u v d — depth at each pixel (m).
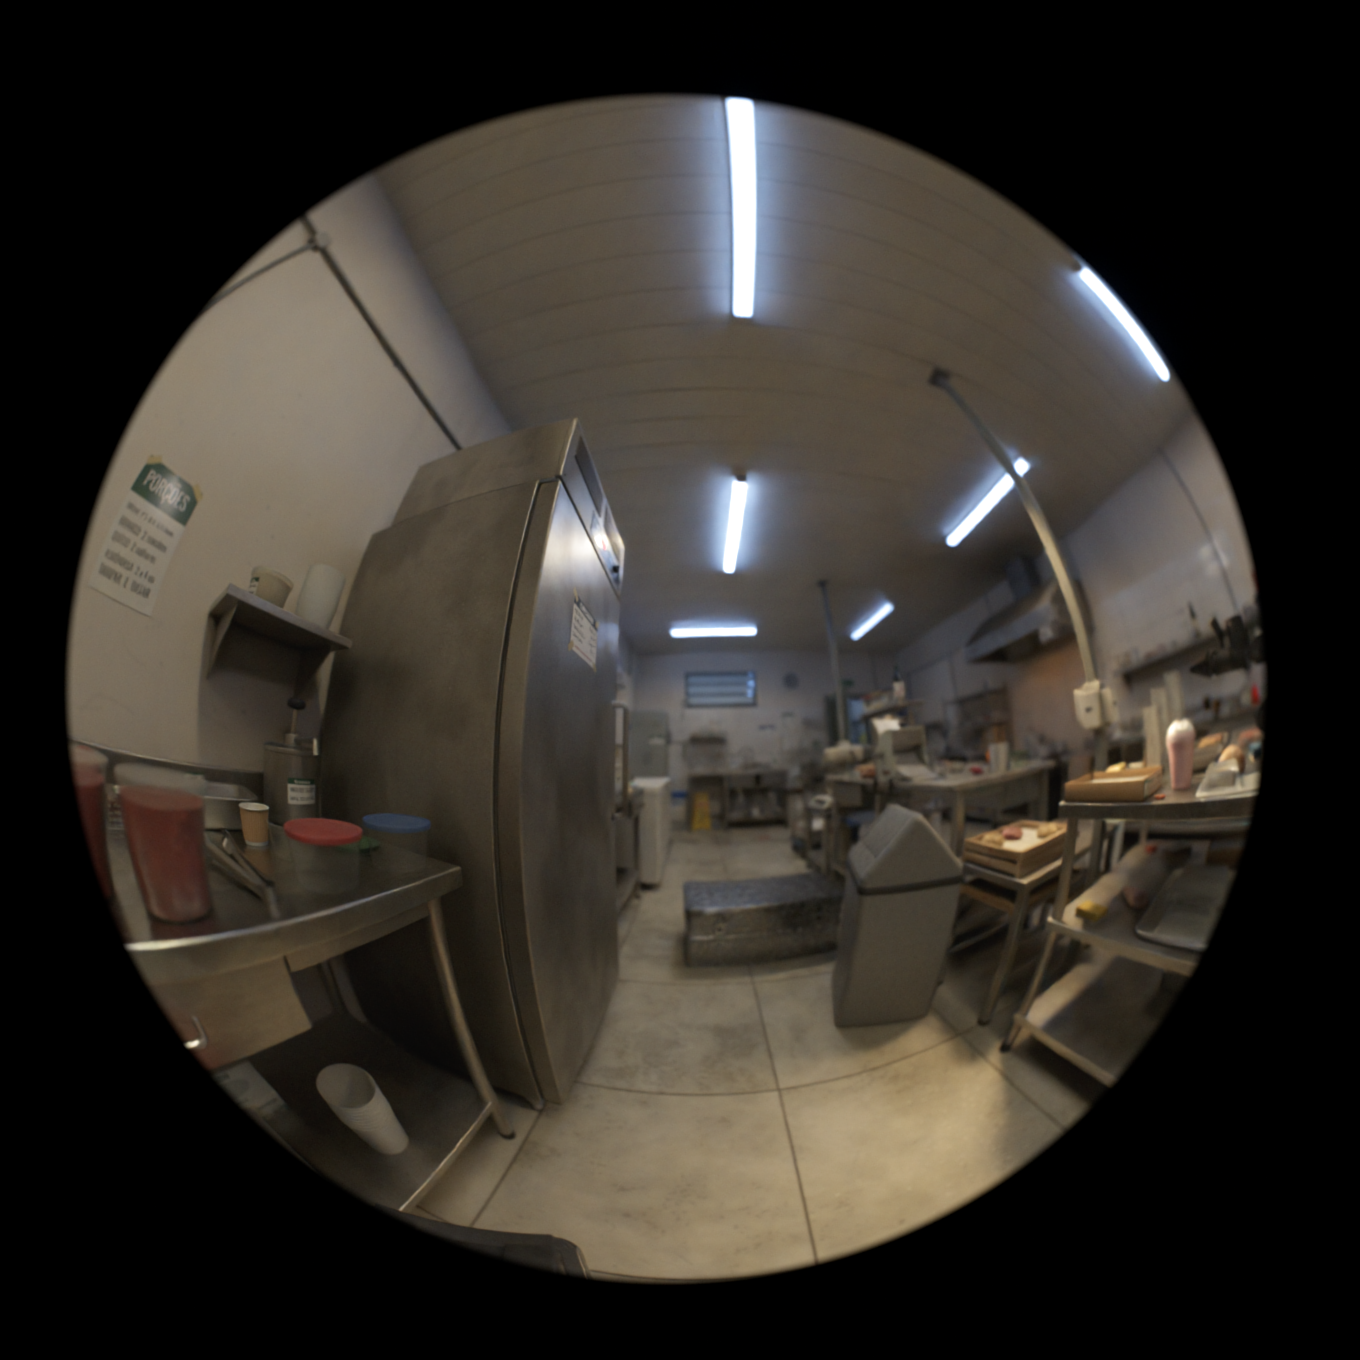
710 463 1.885
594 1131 0.322
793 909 1.328
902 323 0.667
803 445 1.648
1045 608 1.534
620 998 1.015
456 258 0.377
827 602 3.274
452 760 0.549
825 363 1.050
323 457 0.480
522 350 0.994
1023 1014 0.250
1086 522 1.183
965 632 3.504
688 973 1.224
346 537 0.663
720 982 1.133
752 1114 0.380
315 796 0.451
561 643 0.733
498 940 0.468
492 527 0.659
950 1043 0.390
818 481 1.941
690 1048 0.711
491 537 0.652
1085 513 1.138
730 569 3.093
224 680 0.310
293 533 0.466
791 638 5.066
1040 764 0.917
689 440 1.699
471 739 0.554
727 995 1.028
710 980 1.155
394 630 0.630
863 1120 0.247
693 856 3.351
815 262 0.505
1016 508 1.557
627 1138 0.307
